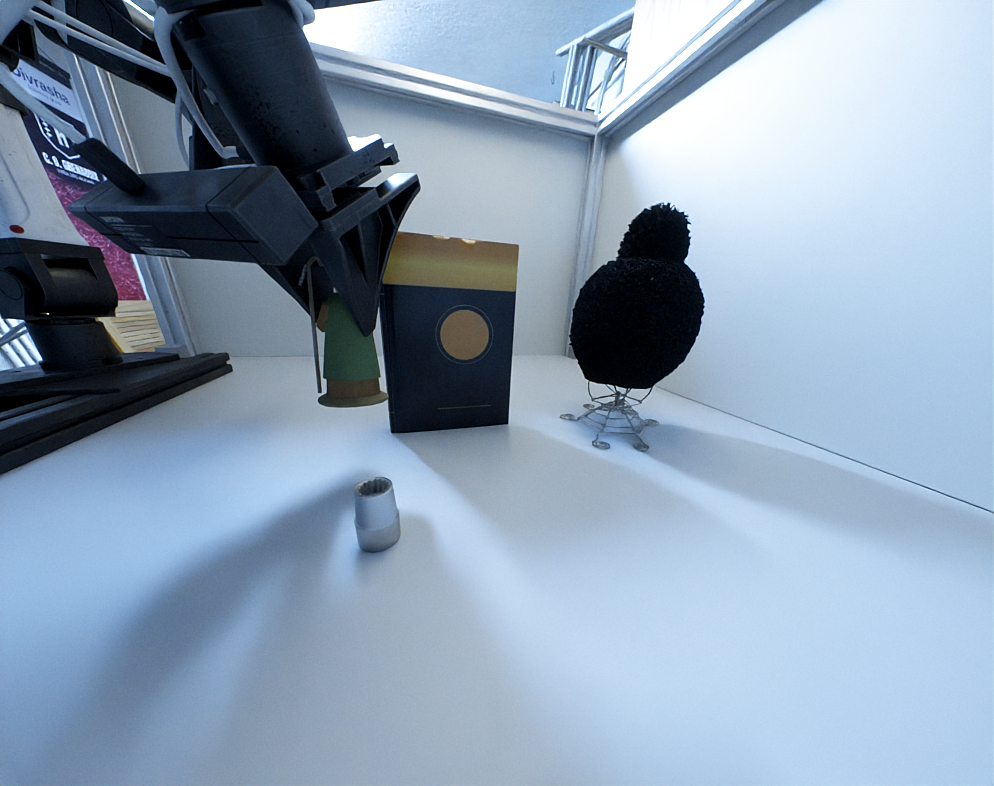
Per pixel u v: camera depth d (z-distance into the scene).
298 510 0.245
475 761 0.118
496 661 0.150
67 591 0.173
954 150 0.298
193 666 0.142
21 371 0.376
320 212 0.169
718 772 0.118
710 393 0.558
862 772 0.120
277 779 0.111
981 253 0.288
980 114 0.284
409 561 0.204
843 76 0.369
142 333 2.268
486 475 0.307
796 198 0.420
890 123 0.336
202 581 0.183
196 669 0.141
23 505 0.235
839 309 0.385
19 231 0.335
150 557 0.197
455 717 0.130
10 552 0.195
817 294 0.404
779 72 0.430
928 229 0.316
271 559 0.200
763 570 0.211
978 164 0.286
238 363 0.693
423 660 0.149
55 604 0.166
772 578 0.205
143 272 0.628
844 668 0.155
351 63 0.610
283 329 0.768
